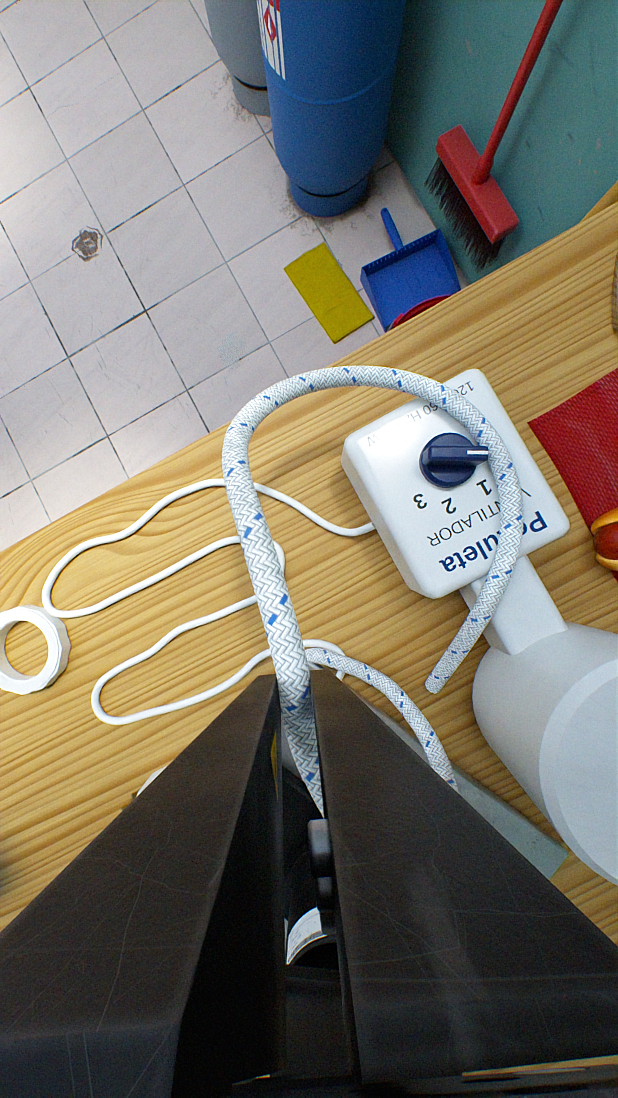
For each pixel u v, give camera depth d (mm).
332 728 65
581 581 234
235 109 1100
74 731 264
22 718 268
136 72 1133
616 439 233
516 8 611
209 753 59
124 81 1136
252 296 1082
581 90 585
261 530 110
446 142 772
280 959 64
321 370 181
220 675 254
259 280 1081
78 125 1147
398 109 951
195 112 1112
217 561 256
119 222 1127
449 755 239
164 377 1102
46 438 1134
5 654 270
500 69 680
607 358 235
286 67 733
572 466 235
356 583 247
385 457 196
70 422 1128
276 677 109
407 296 1036
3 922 265
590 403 234
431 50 787
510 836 225
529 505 188
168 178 1115
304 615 250
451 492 192
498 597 184
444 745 239
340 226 1062
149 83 1128
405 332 248
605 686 143
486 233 783
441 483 188
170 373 1101
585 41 552
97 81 1145
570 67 584
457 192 827
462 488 192
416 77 854
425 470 189
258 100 1055
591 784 143
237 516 115
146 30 1133
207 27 1114
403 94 912
